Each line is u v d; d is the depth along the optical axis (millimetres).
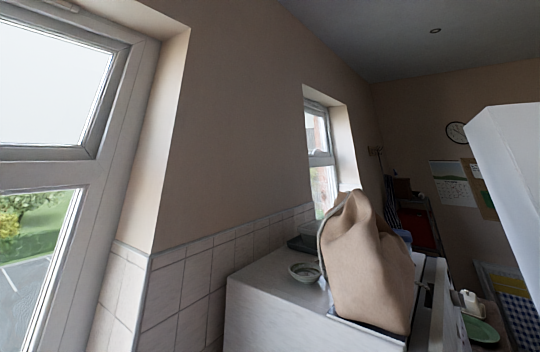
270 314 534
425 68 2770
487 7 1623
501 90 2512
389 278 450
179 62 806
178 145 679
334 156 2046
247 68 1065
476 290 2106
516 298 1784
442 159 2581
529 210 624
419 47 2231
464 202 2355
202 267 626
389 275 452
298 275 591
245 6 1208
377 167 2421
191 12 878
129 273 549
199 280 609
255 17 1260
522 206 672
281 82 1286
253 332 541
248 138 934
